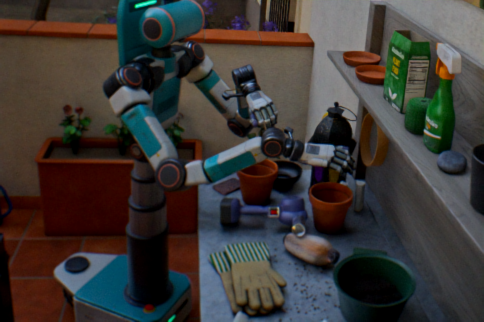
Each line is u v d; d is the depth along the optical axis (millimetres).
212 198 1704
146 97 1698
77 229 2654
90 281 2074
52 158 2630
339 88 2526
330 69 2707
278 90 3099
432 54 1468
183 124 2979
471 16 1365
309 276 1394
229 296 1260
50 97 2742
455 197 994
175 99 1973
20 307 2124
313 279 1384
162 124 1920
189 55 1995
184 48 1998
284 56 3070
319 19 3001
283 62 3075
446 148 1166
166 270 2046
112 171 2643
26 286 2250
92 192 2636
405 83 1361
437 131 1160
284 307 1267
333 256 1416
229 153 1591
